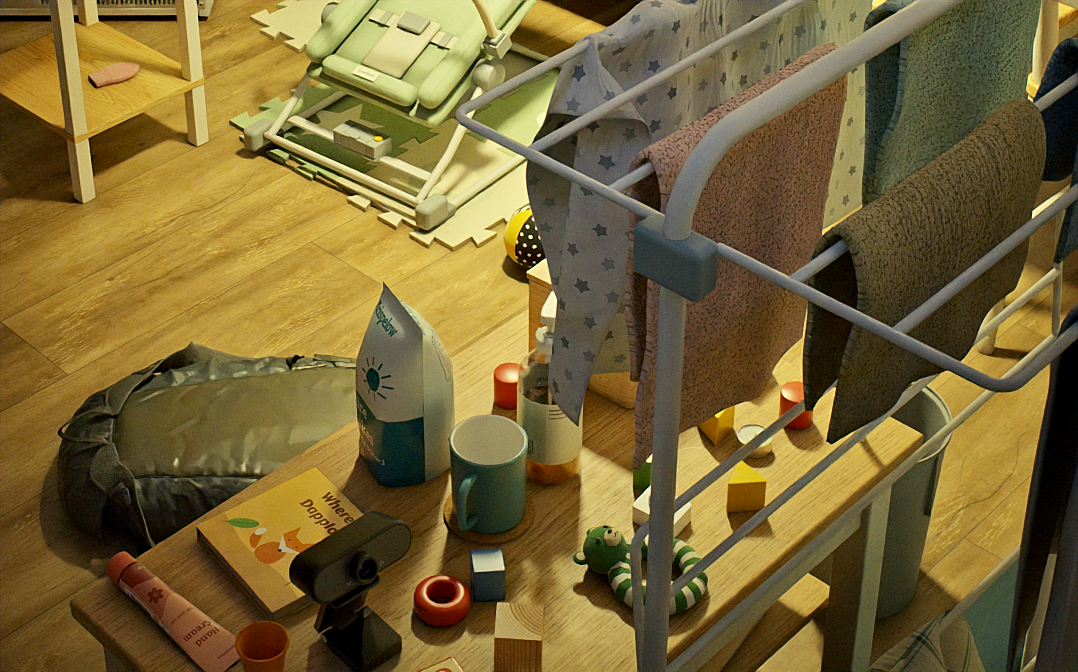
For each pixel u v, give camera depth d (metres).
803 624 2.140
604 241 1.290
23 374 2.842
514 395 2.079
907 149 1.324
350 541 1.730
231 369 2.682
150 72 3.395
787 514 1.926
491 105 3.501
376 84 3.209
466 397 2.112
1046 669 1.044
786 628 2.127
